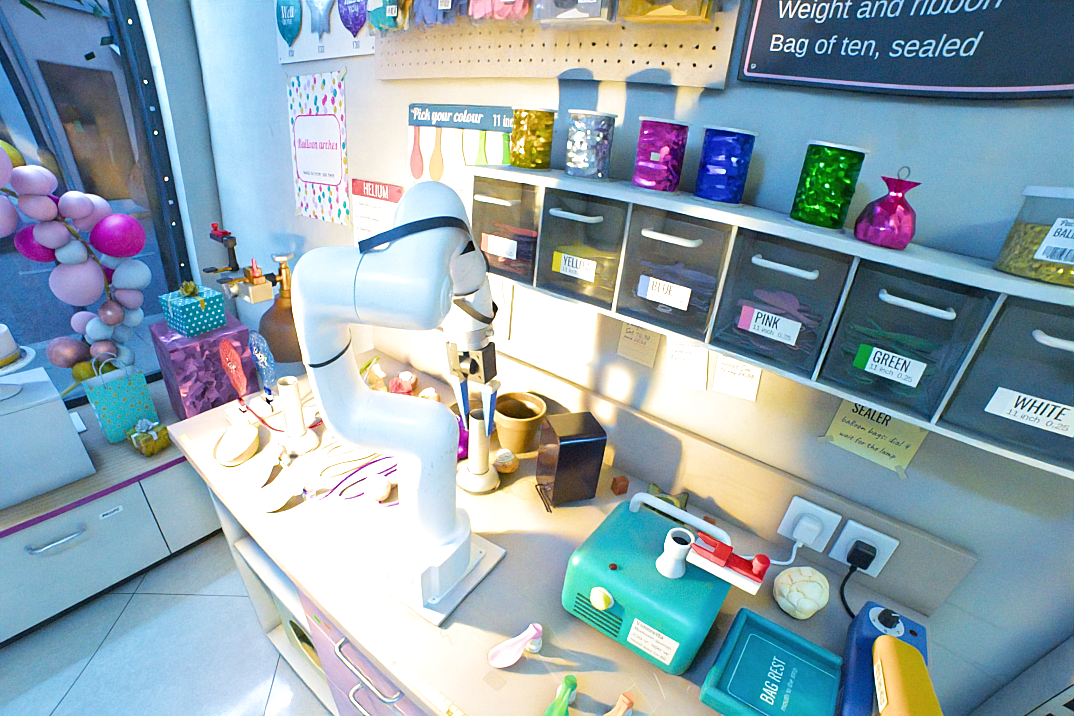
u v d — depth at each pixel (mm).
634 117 745
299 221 1458
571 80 784
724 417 833
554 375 1029
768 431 791
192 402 1557
